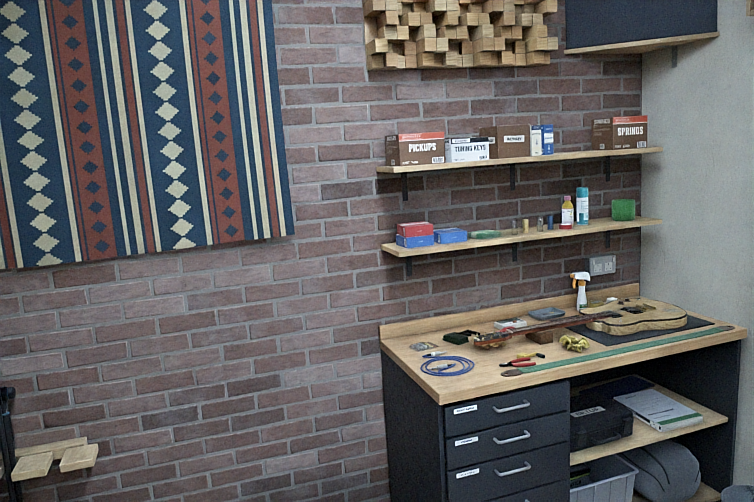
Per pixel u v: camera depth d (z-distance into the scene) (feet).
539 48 7.799
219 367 7.546
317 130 7.492
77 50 6.433
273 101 7.134
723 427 7.910
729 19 7.308
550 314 8.621
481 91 8.100
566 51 8.368
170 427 7.478
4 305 6.674
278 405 7.874
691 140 8.126
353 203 7.775
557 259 8.895
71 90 6.480
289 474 8.071
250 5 6.888
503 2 7.558
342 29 7.393
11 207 6.403
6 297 6.676
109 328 7.069
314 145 7.513
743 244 7.523
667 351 7.079
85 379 7.066
